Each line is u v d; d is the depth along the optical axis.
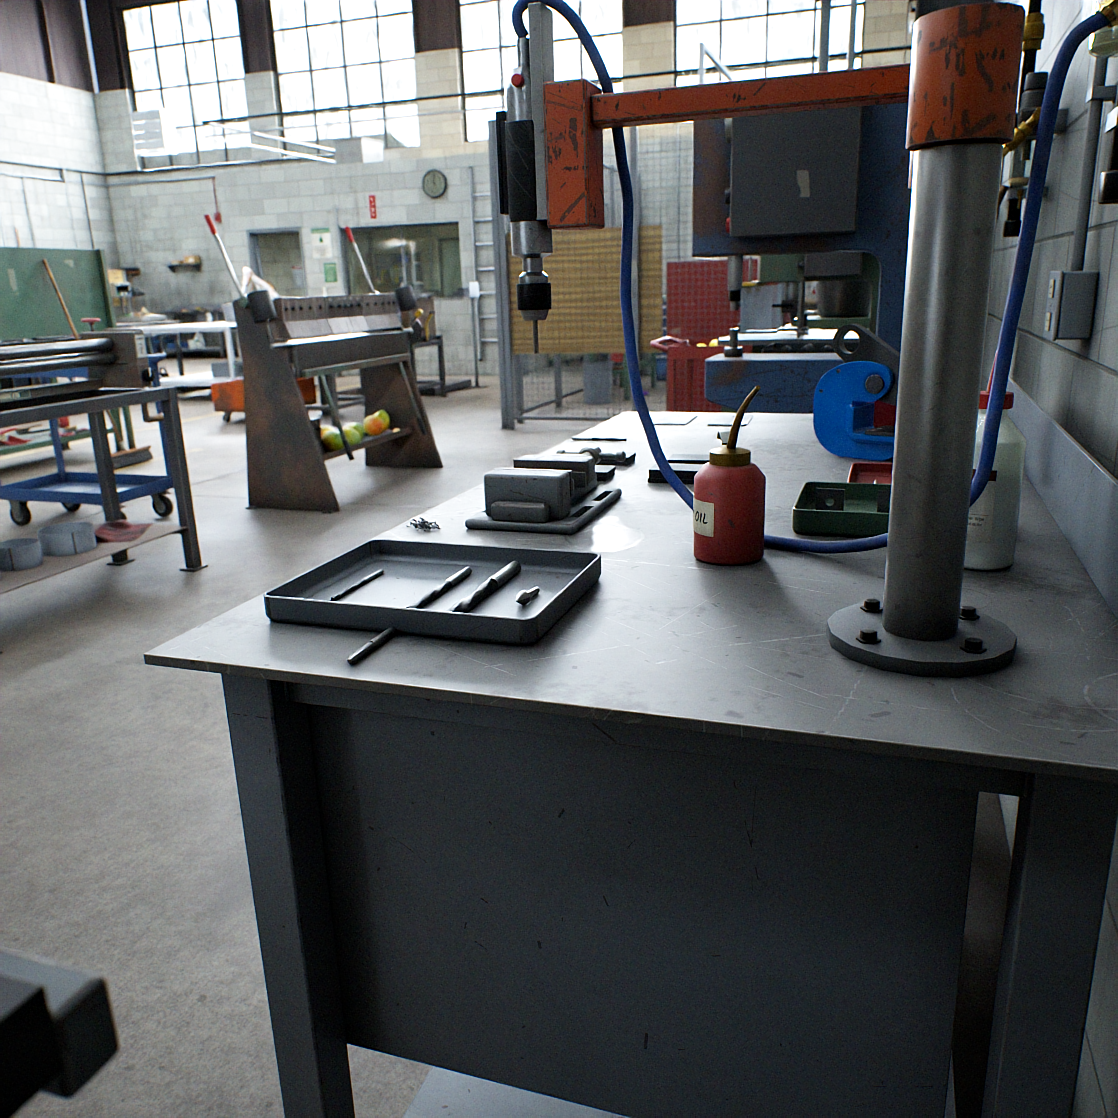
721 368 2.564
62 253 6.723
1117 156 1.073
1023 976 0.644
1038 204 0.792
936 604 0.706
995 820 2.072
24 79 16.516
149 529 4.078
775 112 0.985
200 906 1.869
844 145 2.210
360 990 0.932
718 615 0.818
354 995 0.937
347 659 0.733
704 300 7.209
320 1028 0.902
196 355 18.802
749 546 0.953
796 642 0.752
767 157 2.271
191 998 1.625
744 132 2.273
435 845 0.850
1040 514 1.119
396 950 0.902
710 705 0.646
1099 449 1.379
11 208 16.436
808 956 0.756
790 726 0.612
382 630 0.801
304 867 0.859
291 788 0.831
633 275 7.267
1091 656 0.706
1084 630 0.757
